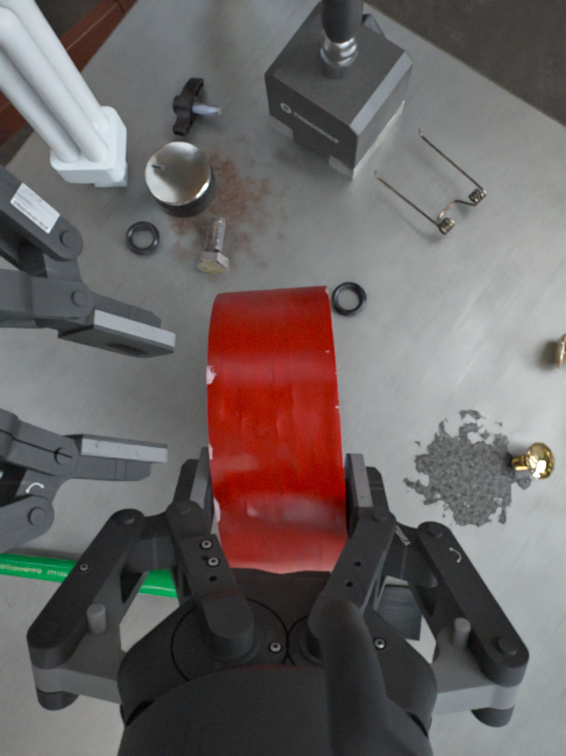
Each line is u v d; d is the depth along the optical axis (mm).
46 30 259
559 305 358
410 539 218
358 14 279
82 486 360
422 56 381
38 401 368
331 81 323
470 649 180
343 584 184
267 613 181
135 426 363
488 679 172
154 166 361
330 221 372
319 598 175
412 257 366
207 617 168
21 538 181
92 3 1349
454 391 356
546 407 352
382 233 369
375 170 358
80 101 304
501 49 1287
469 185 370
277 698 128
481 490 348
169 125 384
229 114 383
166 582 334
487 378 355
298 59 325
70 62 283
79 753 343
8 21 232
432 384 357
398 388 357
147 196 380
